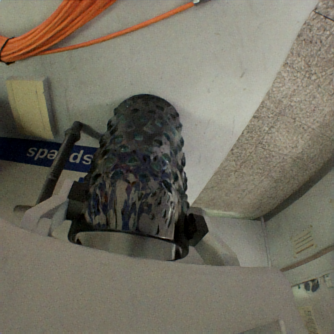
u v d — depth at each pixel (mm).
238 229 1998
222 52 138
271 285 89
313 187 1454
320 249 1188
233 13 108
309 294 2563
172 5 109
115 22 121
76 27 112
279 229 1825
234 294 77
